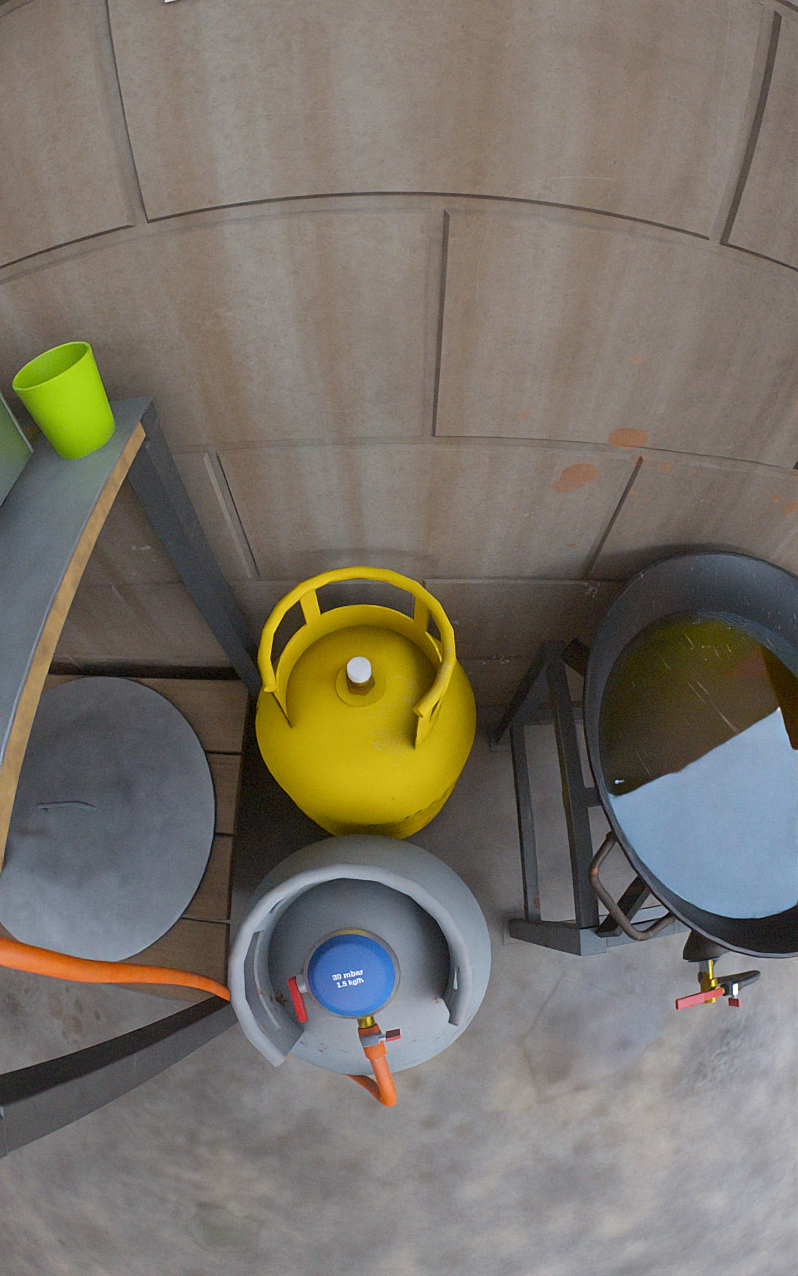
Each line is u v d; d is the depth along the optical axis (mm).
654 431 455
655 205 263
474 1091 648
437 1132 601
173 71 178
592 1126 582
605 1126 578
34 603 264
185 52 167
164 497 443
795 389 384
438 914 363
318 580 543
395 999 405
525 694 799
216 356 389
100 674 953
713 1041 649
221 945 612
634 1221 421
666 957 766
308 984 353
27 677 243
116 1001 715
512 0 144
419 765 569
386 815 577
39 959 163
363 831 656
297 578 683
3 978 698
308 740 566
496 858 901
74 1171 462
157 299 335
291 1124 605
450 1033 424
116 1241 362
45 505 312
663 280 317
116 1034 675
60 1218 365
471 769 1002
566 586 694
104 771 725
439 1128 605
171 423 448
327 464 504
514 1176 533
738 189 235
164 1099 609
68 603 287
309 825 939
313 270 328
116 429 358
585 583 688
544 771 996
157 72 176
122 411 372
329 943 370
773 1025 640
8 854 636
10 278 289
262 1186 517
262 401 434
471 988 329
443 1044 423
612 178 252
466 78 199
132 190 254
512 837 923
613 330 365
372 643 626
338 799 568
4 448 282
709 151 214
